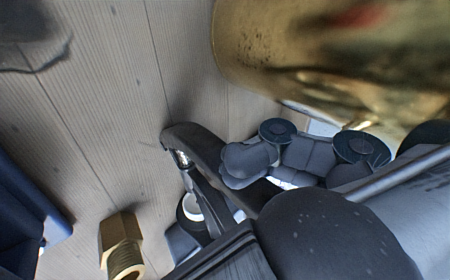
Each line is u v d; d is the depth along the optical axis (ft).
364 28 0.275
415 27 0.230
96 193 0.680
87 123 0.569
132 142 0.691
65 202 0.622
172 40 0.634
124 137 0.663
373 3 0.259
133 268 0.607
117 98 0.596
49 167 0.551
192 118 0.831
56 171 0.568
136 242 0.706
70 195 0.623
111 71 0.554
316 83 0.389
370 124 0.352
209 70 0.784
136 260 0.631
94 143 0.606
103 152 0.636
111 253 0.642
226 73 0.737
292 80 0.444
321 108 0.433
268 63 0.481
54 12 0.432
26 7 0.401
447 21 0.209
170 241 0.966
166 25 0.602
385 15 0.251
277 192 0.287
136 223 0.785
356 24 0.283
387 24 0.252
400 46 0.248
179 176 0.929
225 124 0.996
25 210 0.496
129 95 0.616
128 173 0.733
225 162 0.196
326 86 0.372
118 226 0.711
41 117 0.493
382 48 0.265
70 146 0.565
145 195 0.836
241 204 0.303
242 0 0.505
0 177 0.452
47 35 0.440
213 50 0.702
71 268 0.741
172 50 0.648
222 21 0.596
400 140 0.329
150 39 0.588
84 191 0.649
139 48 0.578
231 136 1.075
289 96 0.503
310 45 0.358
